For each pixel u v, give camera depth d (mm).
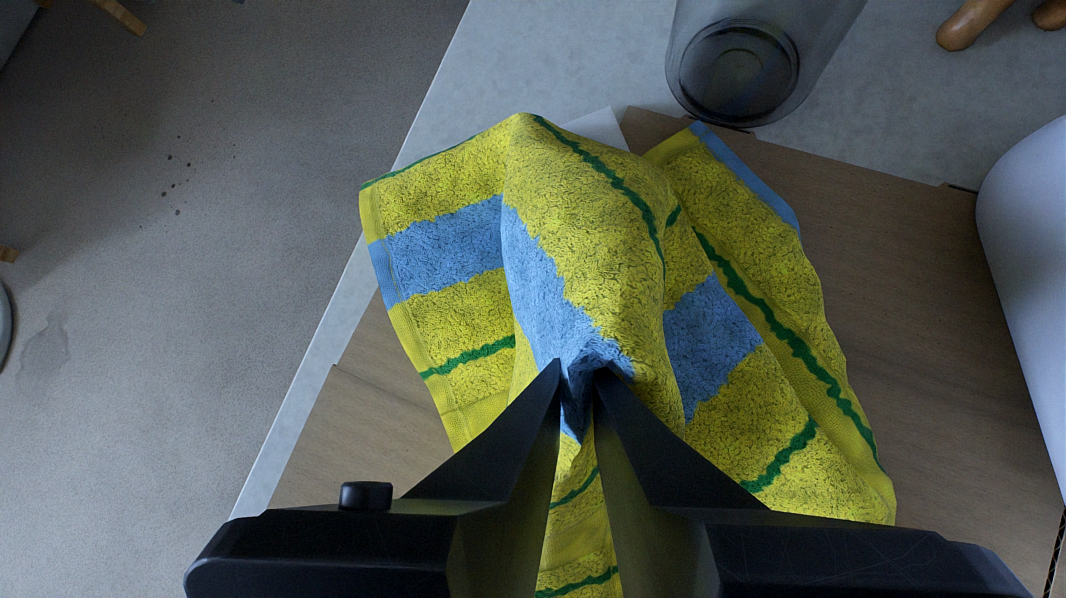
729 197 201
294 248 1091
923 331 189
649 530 70
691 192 204
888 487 169
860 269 197
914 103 210
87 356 1117
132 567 999
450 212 208
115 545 1014
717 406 173
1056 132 152
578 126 228
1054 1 198
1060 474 158
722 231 198
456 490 74
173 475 1026
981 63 209
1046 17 204
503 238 163
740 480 170
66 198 1218
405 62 1145
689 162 208
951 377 185
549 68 241
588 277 124
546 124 182
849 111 214
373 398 217
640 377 109
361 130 1126
